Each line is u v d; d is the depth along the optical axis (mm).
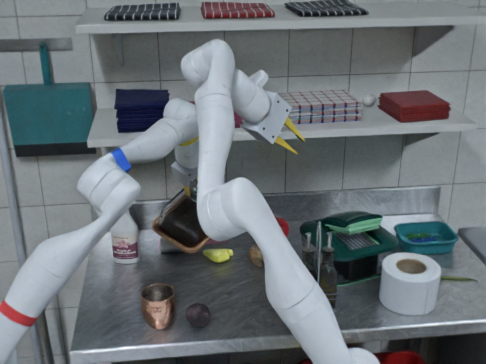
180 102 1478
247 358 2422
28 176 2021
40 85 1862
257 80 1369
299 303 1116
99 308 1712
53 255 1248
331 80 2013
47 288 1264
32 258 1265
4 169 1942
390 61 2011
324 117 1813
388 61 2010
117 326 1638
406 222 2171
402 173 2179
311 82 2008
